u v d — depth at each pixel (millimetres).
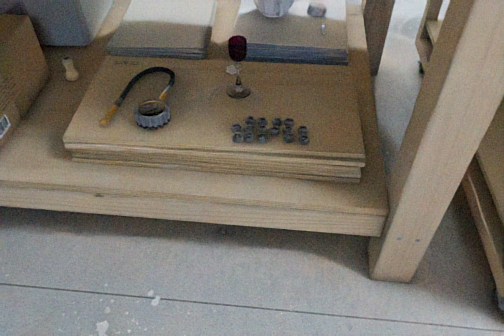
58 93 1128
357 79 1167
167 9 1343
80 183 924
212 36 1310
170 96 1001
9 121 1013
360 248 1076
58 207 979
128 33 1251
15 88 1025
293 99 993
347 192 907
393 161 1272
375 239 990
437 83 655
